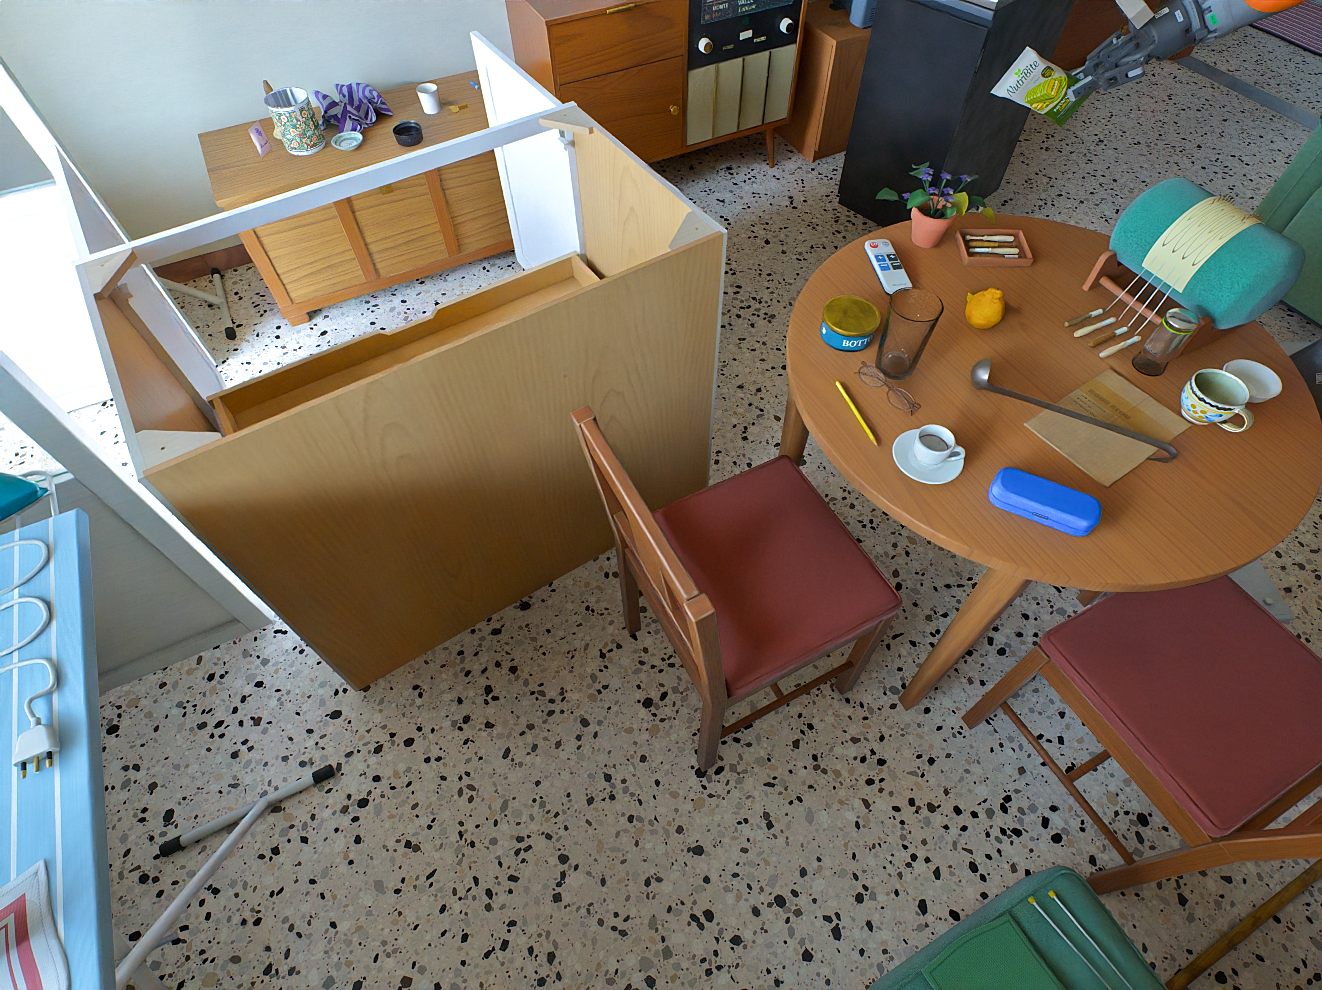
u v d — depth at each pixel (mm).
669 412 1674
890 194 1480
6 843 764
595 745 1664
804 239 2789
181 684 1751
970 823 1564
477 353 1221
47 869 750
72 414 2267
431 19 2414
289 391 1741
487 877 1505
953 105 2328
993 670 1767
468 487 1450
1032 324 1398
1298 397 1284
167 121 2276
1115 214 2881
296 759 1647
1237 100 3418
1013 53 2333
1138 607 1348
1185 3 1088
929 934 1444
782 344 2446
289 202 1444
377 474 1283
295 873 1511
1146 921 1456
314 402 1110
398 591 1557
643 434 1676
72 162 1804
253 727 1690
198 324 2511
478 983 1398
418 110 2386
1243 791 1154
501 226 2589
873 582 1378
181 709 1715
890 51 2380
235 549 1216
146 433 1074
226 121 2351
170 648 1737
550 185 1959
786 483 1514
